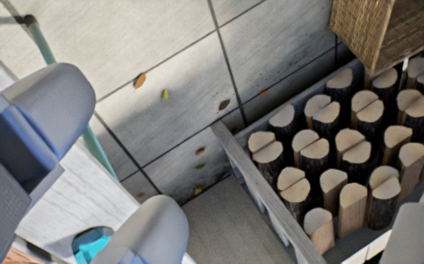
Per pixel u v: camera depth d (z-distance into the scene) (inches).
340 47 69.41
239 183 76.51
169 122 60.98
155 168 67.14
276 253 72.73
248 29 55.78
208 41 53.74
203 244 75.67
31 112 4.96
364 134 65.58
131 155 62.00
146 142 61.53
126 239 6.04
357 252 68.82
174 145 65.39
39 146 5.03
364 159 61.46
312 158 62.04
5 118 4.82
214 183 80.03
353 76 69.86
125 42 47.54
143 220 6.27
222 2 50.44
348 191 58.52
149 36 48.60
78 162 10.35
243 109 67.99
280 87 68.79
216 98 62.50
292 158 73.73
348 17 58.13
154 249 5.99
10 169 5.20
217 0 49.86
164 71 53.56
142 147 61.87
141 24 46.92
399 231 2.38
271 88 67.75
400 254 2.26
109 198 12.02
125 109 54.80
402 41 61.88
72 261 13.37
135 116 56.62
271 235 74.18
